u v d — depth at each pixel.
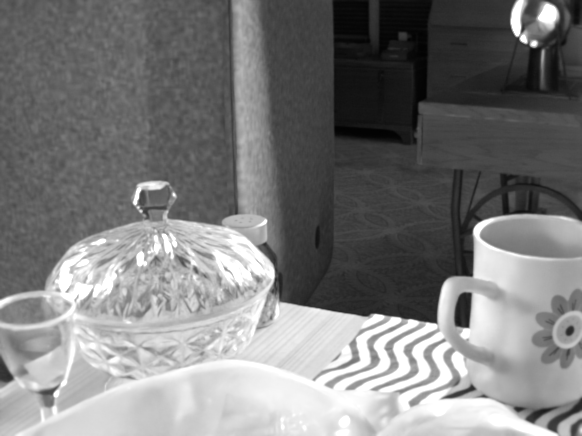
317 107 2.058
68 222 1.729
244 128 1.531
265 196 1.663
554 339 0.435
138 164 1.637
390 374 0.507
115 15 1.550
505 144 1.482
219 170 1.590
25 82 1.655
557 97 1.612
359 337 0.562
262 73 1.586
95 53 1.588
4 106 1.688
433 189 3.820
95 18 1.564
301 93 1.892
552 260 0.419
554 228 0.495
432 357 0.529
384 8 5.255
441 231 3.179
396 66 4.732
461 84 1.803
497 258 0.438
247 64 1.510
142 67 1.568
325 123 2.160
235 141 1.532
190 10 1.505
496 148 1.492
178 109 1.574
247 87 1.521
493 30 4.439
